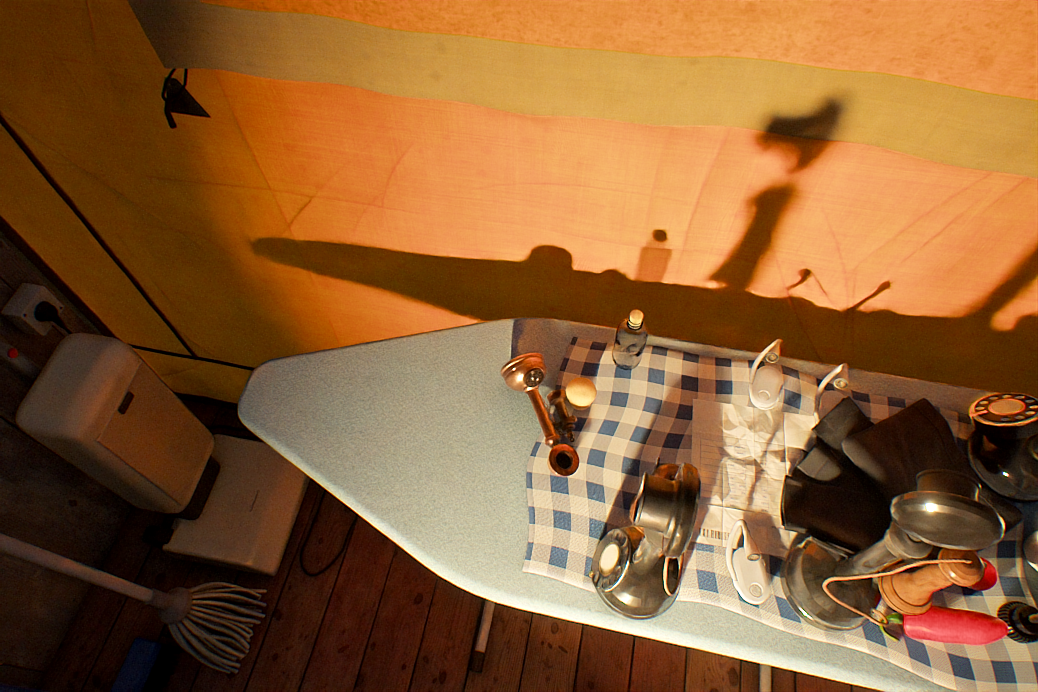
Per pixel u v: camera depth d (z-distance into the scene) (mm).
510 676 1465
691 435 820
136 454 1247
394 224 999
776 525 758
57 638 1502
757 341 1059
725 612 710
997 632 644
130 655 1403
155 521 1666
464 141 837
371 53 740
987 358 973
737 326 1041
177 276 1285
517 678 1462
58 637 1504
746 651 691
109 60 853
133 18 789
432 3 671
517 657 1485
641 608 674
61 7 797
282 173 963
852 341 1002
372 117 836
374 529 1646
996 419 746
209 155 965
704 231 881
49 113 962
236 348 1505
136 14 743
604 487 786
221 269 1228
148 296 1377
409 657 1489
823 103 673
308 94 829
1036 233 772
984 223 776
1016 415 740
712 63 660
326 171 940
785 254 885
